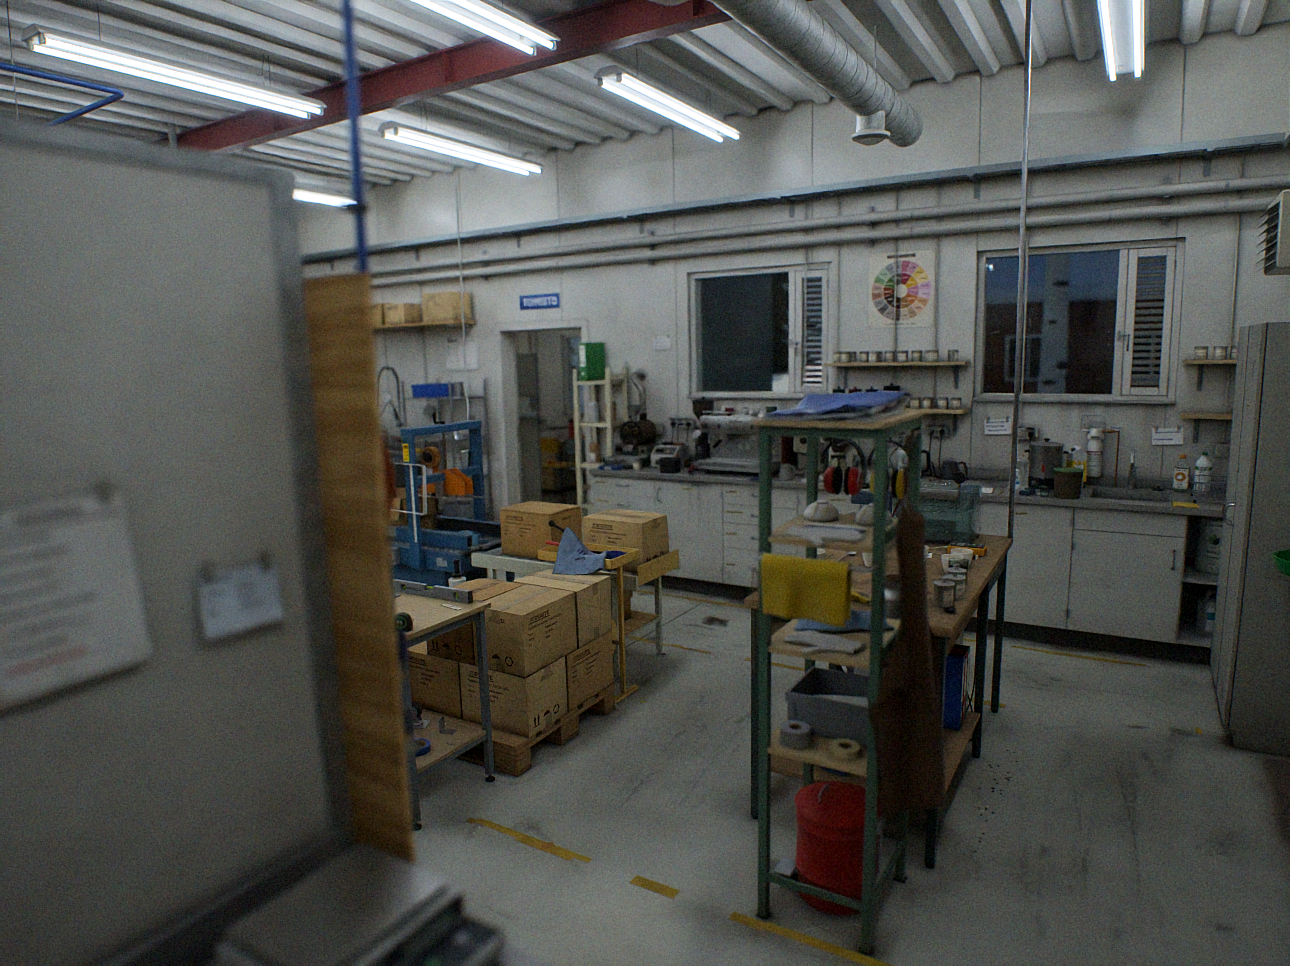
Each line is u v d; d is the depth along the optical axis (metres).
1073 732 3.811
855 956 2.427
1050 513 4.815
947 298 5.518
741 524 5.899
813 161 5.854
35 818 1.120
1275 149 4.464
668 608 5.879
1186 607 5.022
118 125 5.817
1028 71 3.569
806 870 2.655
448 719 3.810
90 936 1.190
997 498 4.918
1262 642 3.488
